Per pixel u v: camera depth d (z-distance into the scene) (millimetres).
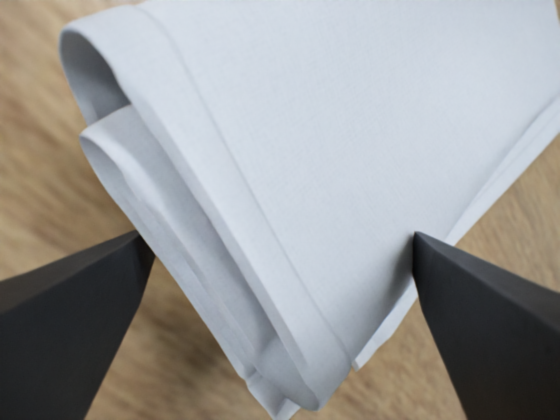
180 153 71
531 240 270
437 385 244
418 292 105
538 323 62
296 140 92
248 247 78
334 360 91
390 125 115
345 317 95
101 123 82
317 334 88
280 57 86
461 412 262
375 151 110
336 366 91
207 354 164
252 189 84
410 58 122
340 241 99
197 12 76
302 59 90
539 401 63
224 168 76
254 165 84
